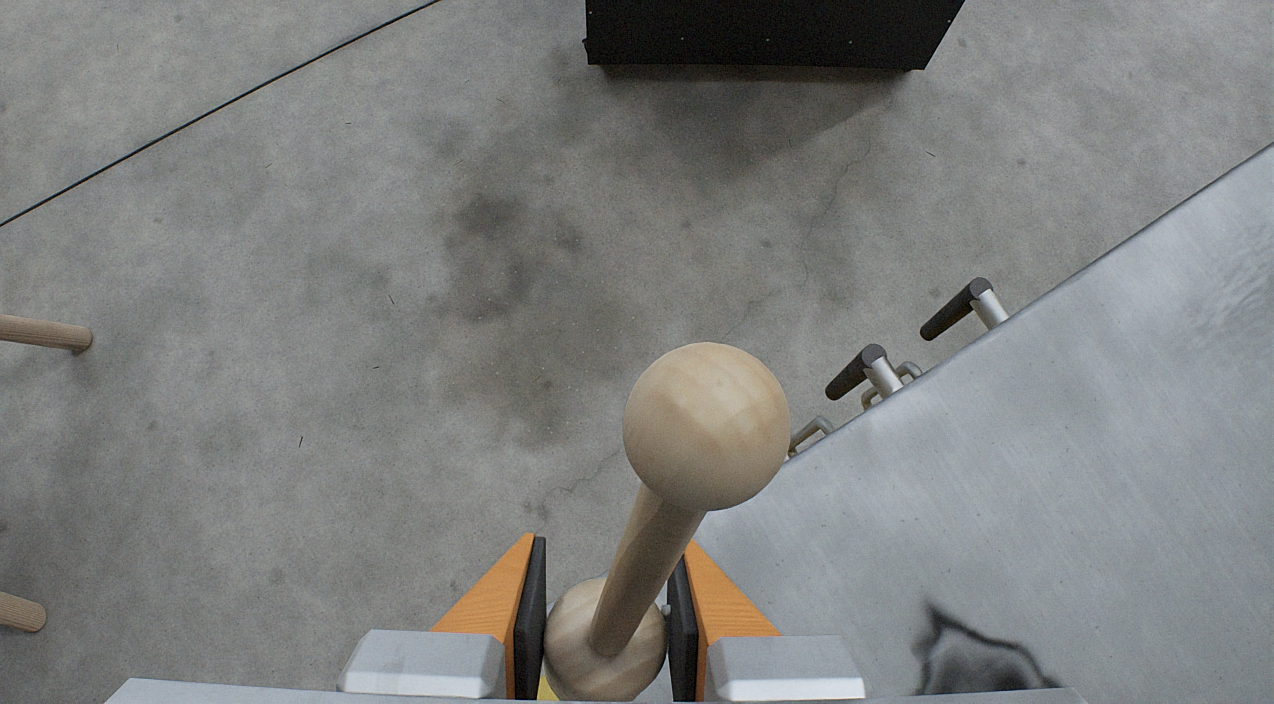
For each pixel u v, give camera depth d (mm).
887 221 1308
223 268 1256
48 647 1080
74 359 1206
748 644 88
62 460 1159
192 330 1225
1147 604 272
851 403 1218
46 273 1247
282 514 1148
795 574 273
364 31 1393
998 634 268
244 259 1261
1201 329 303
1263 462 288
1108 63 1422
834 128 1356
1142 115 1390
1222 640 268
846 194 1320
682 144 1338
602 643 114
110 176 1301
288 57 1375
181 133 1327
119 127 1329
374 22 1399
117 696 68
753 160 1333
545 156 1325
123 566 1117
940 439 288
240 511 1147
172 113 1338
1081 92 1399
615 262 1274
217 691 70
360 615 1111
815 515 279
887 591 272
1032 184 1338
